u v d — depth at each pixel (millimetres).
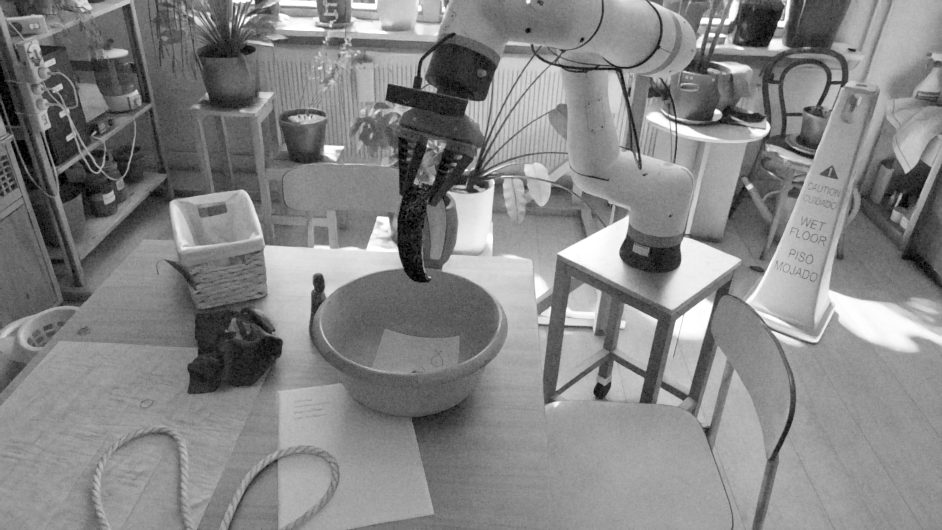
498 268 1499
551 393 1949
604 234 1819
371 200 1885
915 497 1936
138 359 1195
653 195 1577
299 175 1827
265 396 1128
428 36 3072
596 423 1500
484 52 999
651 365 1626
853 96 2306
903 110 3173
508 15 966
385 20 3100
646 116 2909
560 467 1397
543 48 3292
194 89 3473
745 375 1316
